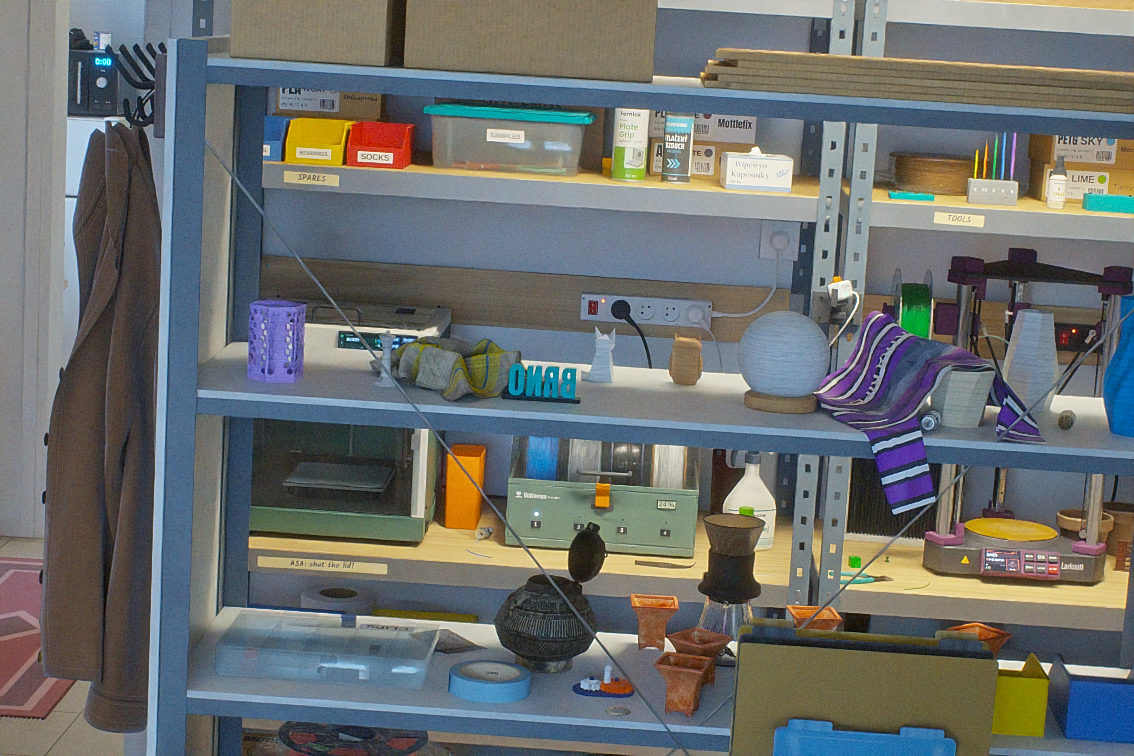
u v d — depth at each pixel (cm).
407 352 283.6
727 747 276.2
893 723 235.5
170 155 266.9
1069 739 279.7
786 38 464.5
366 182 412.0
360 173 411.7
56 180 707.3
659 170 438.3
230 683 281.8
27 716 545.3
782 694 235.4
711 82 264.2
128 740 494.5
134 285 285.3
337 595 477.2
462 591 486.8
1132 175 432.5
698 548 445.3
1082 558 431.6
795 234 469.0
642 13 266.9
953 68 263.3
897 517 459.7
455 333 477.6
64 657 289.9
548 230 473.1
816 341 278.6
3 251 707.5
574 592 295.0
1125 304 277.0
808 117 263.2
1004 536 436.4
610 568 425.0
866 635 240.8
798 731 232.8
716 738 276.1
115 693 290.6
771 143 468.1
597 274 474.2
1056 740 278.9
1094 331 426.9
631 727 276.3
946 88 263.2
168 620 276.3
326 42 268.8
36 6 693.2
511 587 423.3
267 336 278.6
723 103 263.4
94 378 287.5
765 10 403.8
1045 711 279.4
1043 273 431.6
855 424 273.7
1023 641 483.2
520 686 281.8
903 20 403.0
